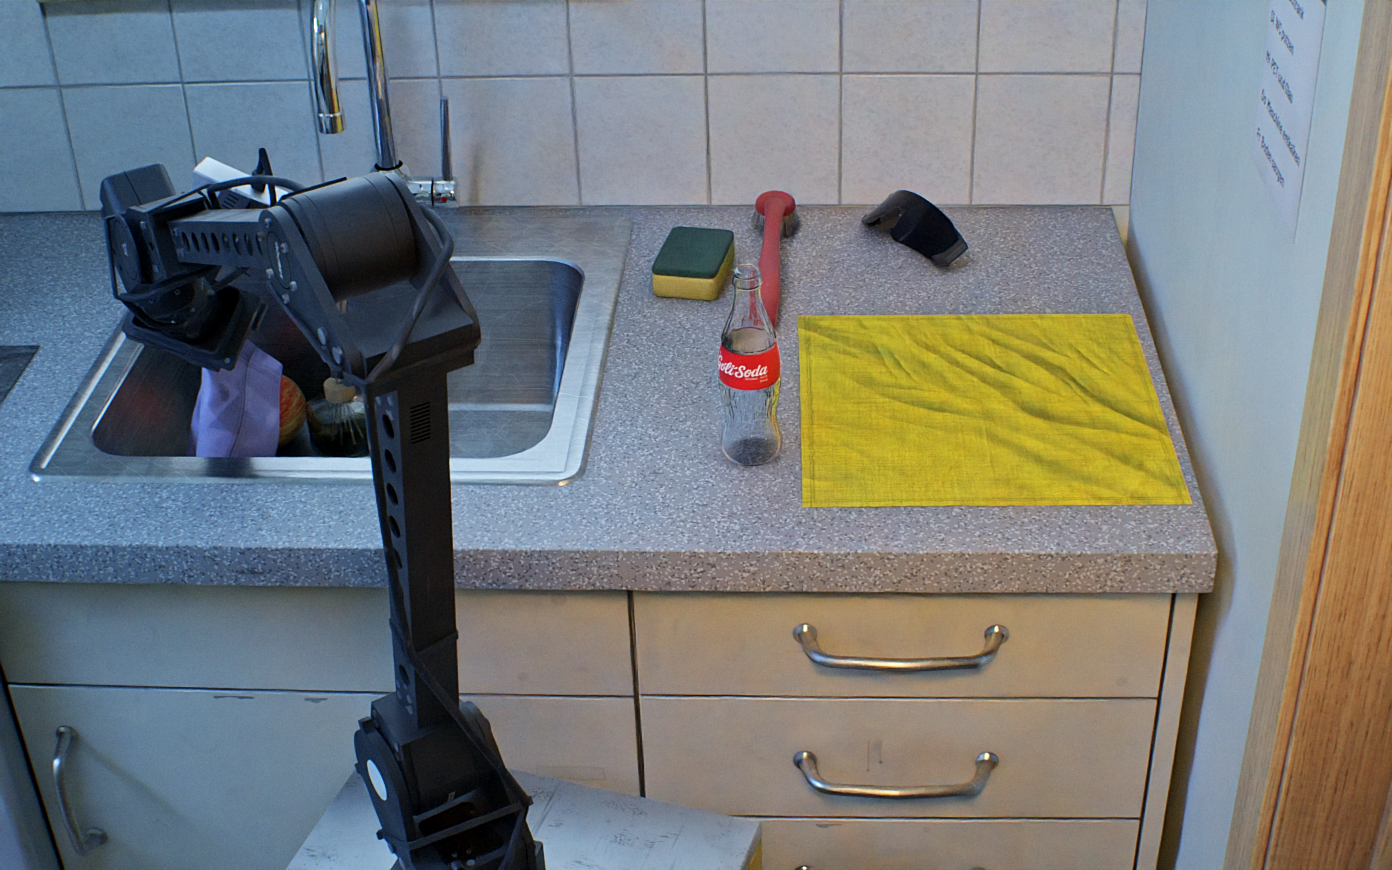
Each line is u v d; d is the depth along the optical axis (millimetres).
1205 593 1572
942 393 1644
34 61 1934
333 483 1552
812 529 1477
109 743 1655
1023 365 1683
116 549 1487
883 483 1528
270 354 1960
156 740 1650
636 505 1513
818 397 1644
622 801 1463
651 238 1926
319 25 1624
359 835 1436
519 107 1938
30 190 2016
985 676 1561
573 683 1587
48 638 1594
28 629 1589
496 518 1503
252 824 1699
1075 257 1864
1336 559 1191
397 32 1900
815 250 1892
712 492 1526
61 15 1906
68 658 1604
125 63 1931
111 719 1639
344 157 1977
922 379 1666
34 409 1669
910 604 1524
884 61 1891
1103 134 1920
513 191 1989
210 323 1567
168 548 1483
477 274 1905
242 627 1574
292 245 1054
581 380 1680
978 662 1502
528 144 1959
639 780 1644
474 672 1586
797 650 1556
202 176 1579
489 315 1926
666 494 1525
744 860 1405
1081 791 1625
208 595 1558
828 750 1613
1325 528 1186
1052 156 1936
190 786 1677
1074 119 1913
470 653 1576
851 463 1555
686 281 1799
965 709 1581
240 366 1687
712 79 1911
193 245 1343
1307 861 1334
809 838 1670
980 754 1606
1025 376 1667
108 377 1710
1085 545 1447
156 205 1398
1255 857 1342
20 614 1581
